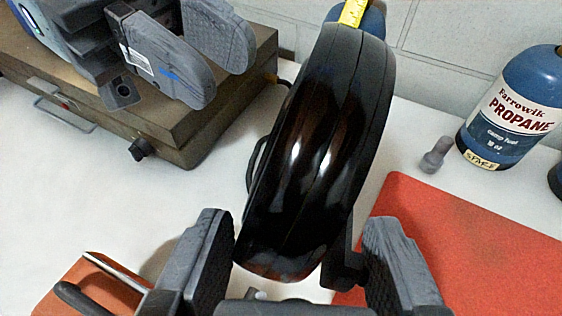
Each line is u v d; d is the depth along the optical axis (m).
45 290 0.347
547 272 0.364
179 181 0.441
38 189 0.429
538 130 0.384
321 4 0.538
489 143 0.429
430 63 0.518
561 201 0.425
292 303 0.056
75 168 0.453
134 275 0.254
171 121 0.375
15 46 0.470
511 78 0.373
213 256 0.107
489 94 0.413
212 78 0.155
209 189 0.434
